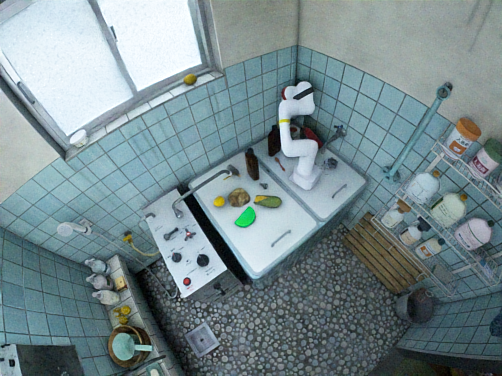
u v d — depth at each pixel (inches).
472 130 18.15
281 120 36.08
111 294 38.48
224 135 45.36
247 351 46.11
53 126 23.96
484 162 17.95
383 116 32.89
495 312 20.98
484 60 14.56
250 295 54.77
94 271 40.85
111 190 35.47
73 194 30.17
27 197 23.99
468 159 21.99
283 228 39.37
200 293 35.16
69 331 25.26
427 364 36.81
